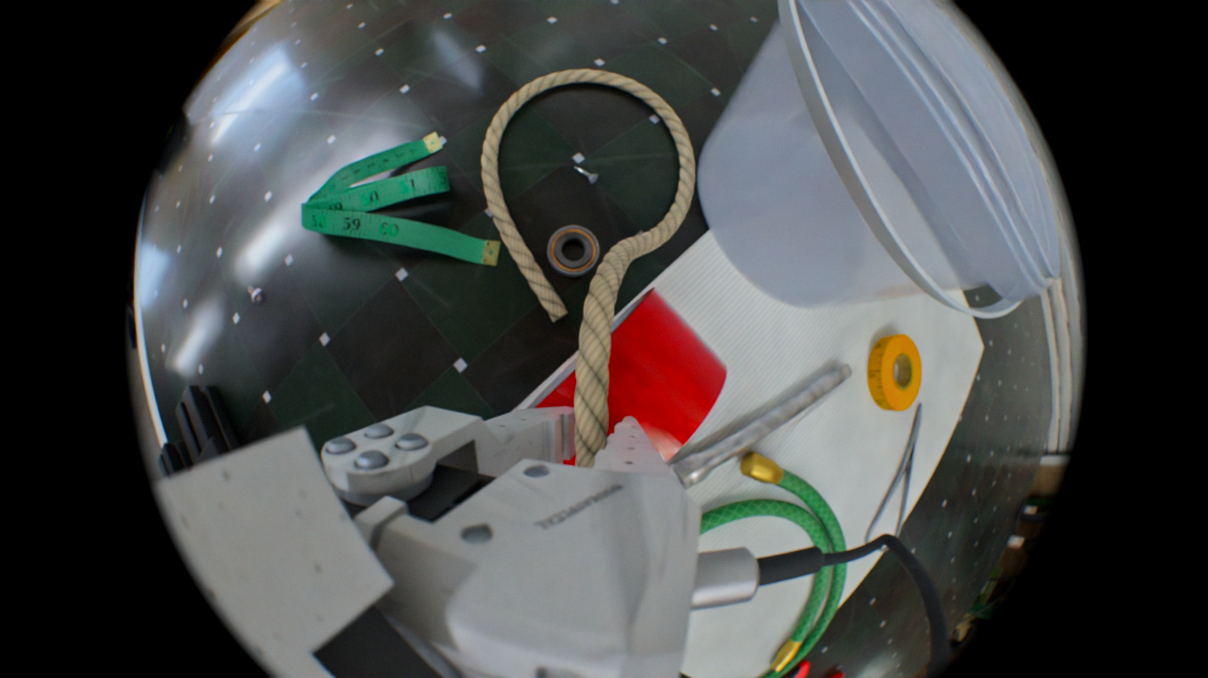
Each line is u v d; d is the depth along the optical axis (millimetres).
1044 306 487
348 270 216
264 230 205
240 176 201
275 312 203
